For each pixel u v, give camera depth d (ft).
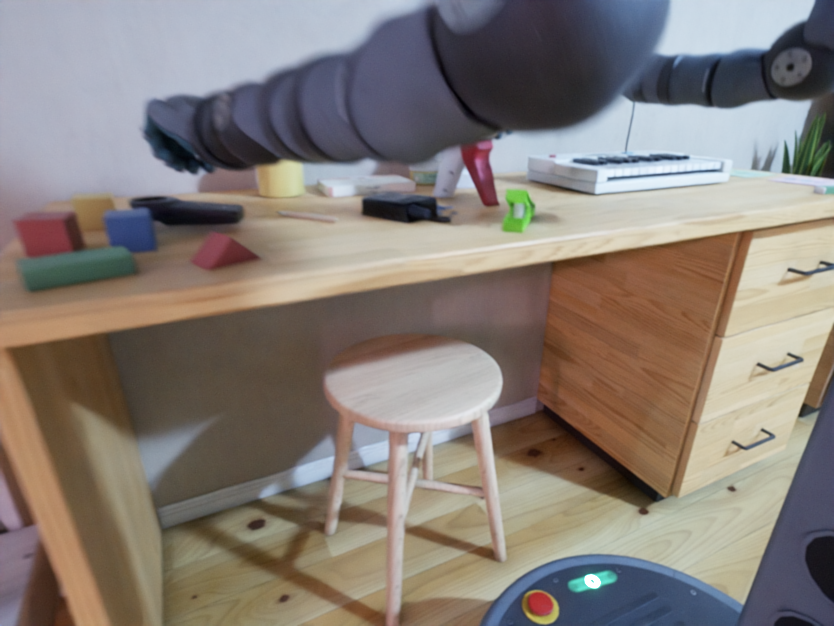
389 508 2.621
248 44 2.642
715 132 4.484
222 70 2.634
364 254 1.695
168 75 2.539
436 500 3.731
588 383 4.053
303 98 0.862
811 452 0.995
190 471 3.415
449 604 2.962
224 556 3.261
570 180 2.903
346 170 3.125
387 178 2.923
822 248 3.100
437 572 3.160
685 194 2.848
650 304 3.368
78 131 2.463
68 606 2.955
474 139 0.703
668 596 2.265
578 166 2.834
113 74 2.442
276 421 3.571
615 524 3.529
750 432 3.620
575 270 3.958
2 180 2.408
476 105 0.603
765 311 3.081
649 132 4.132
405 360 2.912
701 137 4.428
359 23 2.844
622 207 2.482
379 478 3.153
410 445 4.216
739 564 3.241
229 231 1.974
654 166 2.931
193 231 1.971
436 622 2.860
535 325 4.371
